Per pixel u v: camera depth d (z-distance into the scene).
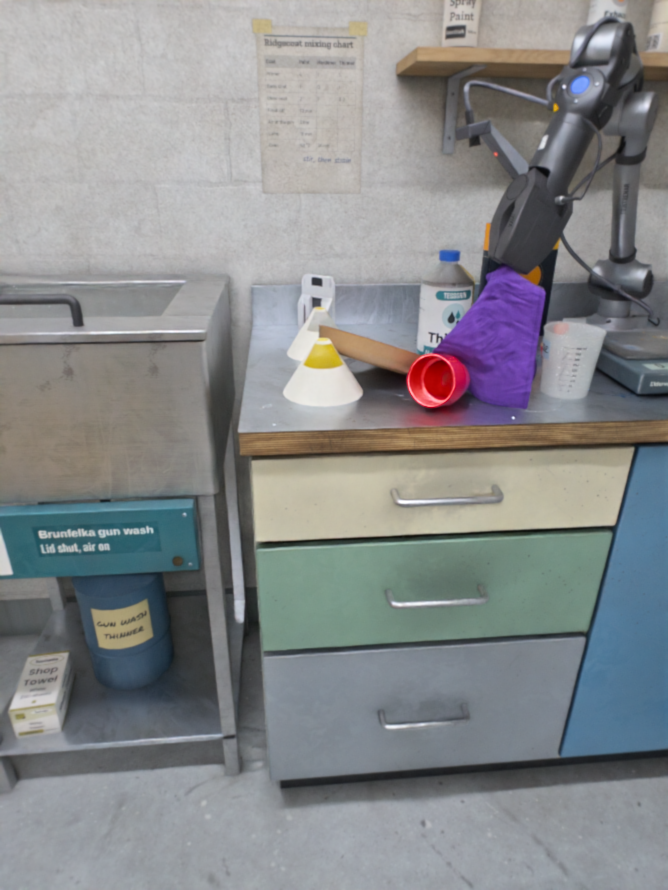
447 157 1.267
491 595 1.022
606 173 1.310
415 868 1.155
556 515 0.961
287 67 1.169
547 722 1.178
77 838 1.201
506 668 1.102
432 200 1.302
